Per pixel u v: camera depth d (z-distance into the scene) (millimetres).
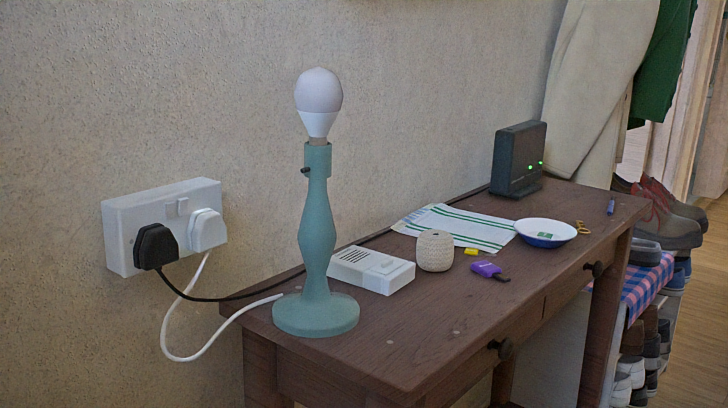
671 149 3014
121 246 730
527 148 1356
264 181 937
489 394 1790
